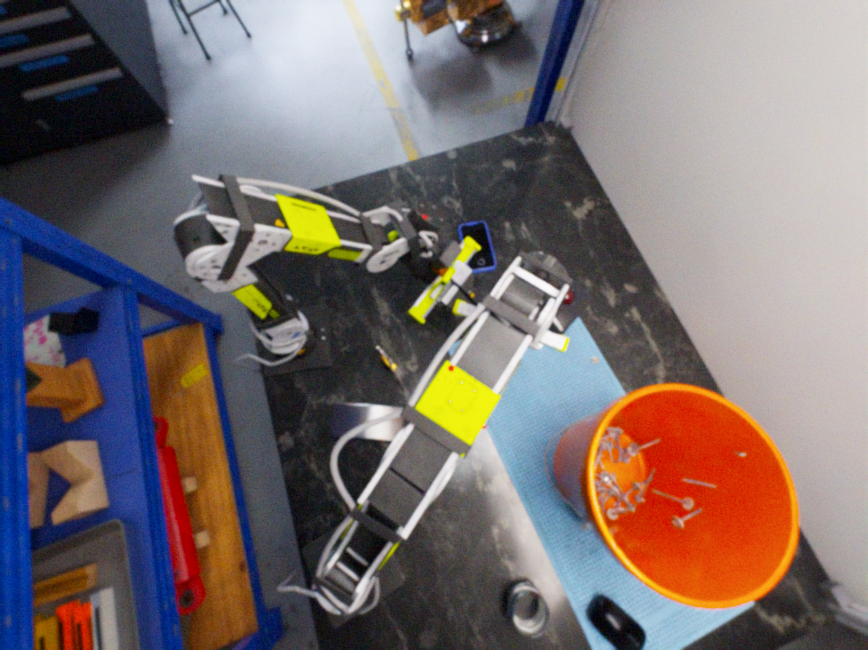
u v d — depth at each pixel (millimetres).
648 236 828
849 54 425
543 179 934
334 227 522
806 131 488
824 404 579
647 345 802
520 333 407
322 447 743
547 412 758
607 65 781
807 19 451
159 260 1774
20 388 743
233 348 1640
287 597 1355
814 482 637
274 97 2078
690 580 473
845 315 513
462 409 385
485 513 705
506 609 658
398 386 779
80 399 985
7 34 1449
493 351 403
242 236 401
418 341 808
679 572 493
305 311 815
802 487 662
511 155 957
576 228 891
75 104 1745
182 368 1453
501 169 944
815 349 565
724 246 656
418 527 699
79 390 998
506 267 861
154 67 1986
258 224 416
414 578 674
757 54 513
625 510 636
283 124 2019
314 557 671
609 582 667
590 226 892
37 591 862
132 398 1023
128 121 1897
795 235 541
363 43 2199
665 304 831
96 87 1713
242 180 424
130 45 1796
